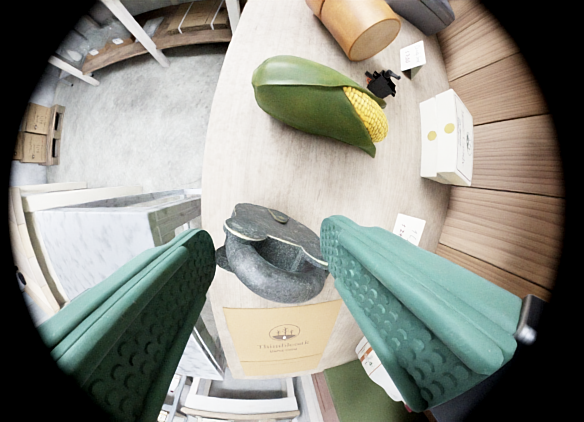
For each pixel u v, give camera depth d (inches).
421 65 4.29
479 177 5.34
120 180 30.77
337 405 5.80
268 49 4.33
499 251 3.56
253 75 3.28
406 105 5.83
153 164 32.81
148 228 4.90
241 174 5.29
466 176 4.79
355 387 7.28
